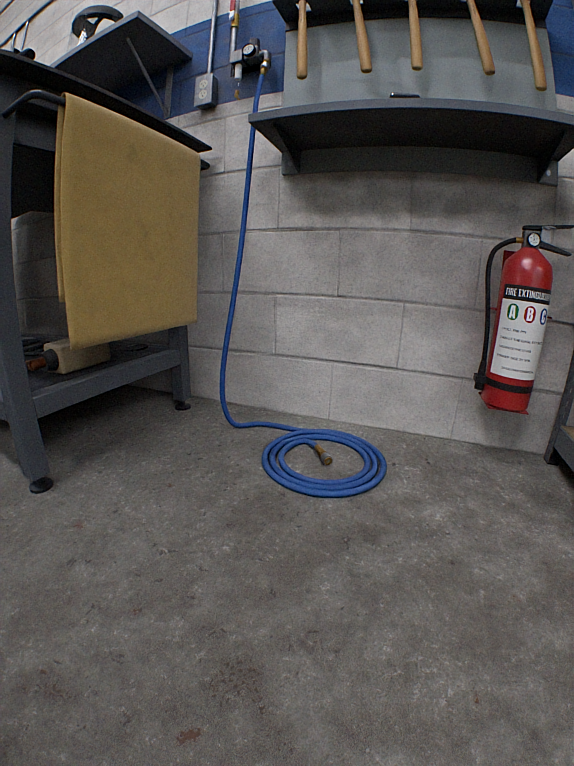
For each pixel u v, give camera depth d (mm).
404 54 649
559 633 348
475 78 610
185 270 843
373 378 1011
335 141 767
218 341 1171
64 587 427
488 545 547
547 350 792
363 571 508
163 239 741
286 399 1144
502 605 417
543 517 608
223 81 858
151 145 626
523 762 198
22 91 396
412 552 545
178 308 843
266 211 964
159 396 1284
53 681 285
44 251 1386
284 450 873
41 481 656
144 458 827
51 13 932
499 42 538
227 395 1229
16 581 414
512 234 739
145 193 654
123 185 592
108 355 904
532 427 868
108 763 212
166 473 768
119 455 833
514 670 313
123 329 683
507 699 278
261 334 1102
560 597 408
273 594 463
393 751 245
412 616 420
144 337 1294
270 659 361
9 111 377
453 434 968
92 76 855
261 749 253
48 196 856
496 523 605
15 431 589
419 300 890
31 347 1096
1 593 385
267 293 1050
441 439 987
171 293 807
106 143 520
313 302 1005
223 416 1115
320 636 395
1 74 341
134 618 399
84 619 382
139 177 625
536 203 686
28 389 593
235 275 898
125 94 982
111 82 925
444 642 373
